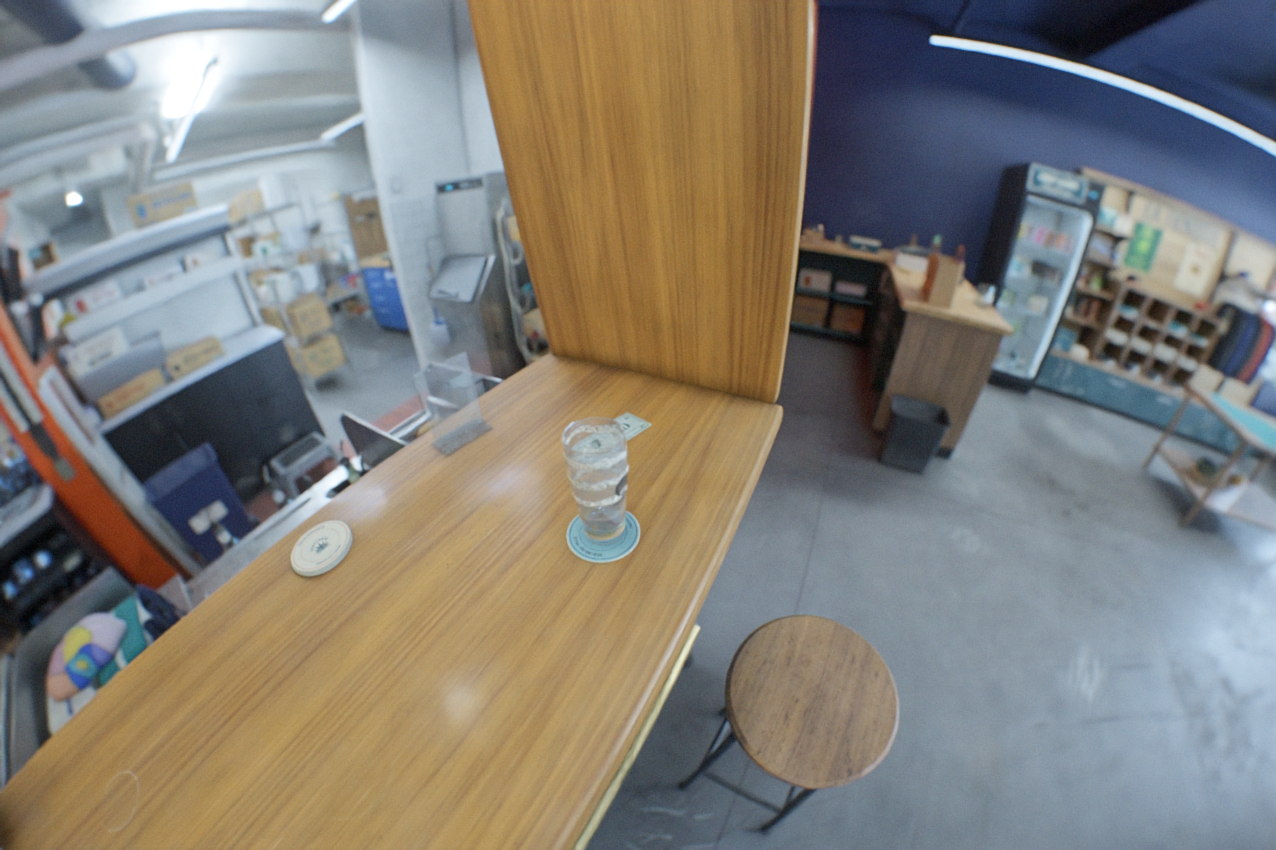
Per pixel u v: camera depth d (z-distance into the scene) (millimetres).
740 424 752
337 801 246
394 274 2739
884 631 1410
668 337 823
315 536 504
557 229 758
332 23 1546
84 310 1077
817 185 3577
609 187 648
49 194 1320
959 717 1076
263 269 3151
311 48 2095
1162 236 2020
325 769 267
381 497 592
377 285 3949
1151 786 631
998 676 1165
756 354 751
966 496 2008
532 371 951
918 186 3114
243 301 2044
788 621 732
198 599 669
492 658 389
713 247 645
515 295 2626
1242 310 1574
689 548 516
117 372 1169
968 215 3011
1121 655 1074
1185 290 2069
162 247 1353
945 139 2759
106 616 485
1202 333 2020
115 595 563
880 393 2786
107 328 1283
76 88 803
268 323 3226
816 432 2566
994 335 1793
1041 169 2065
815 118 3217
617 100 533
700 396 839
